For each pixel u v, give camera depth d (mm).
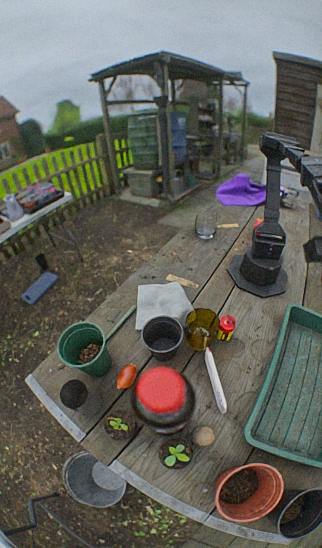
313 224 863
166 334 485
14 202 1172
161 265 689
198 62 1619
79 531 470
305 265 649
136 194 3121
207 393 395
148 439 334
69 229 2562
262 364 425
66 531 452
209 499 233
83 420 361
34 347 1352
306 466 236
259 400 323
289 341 452
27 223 1289
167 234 2263
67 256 2121
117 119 10106
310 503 147
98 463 806
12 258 2234
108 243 2227
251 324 505
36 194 1375
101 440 332
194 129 3438
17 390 1102
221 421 348
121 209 2831
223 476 230
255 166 4582
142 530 516
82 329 420
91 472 760
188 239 788
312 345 432
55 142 14126
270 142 381
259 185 1098
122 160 3134
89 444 324
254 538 140
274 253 542
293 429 302
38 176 2072
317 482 198
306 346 436
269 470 205
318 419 302
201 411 368
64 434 925
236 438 318
